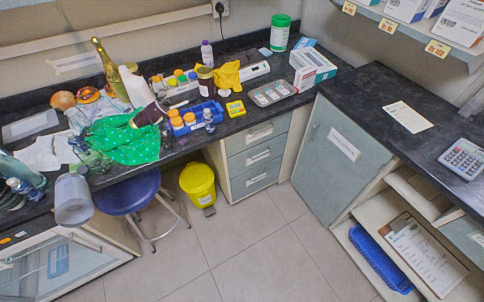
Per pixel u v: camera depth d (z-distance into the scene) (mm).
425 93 896
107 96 1039
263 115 953
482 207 596
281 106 988
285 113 1059
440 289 940
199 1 1043
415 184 847
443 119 803
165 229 1505
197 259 1388
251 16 1223
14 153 824
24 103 971
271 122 1037
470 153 686
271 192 1670
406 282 1219
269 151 1180
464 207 613
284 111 988
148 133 874
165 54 1140
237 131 922
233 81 1061
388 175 879
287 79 1113
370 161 859
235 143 1031
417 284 956
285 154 1379
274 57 1242
